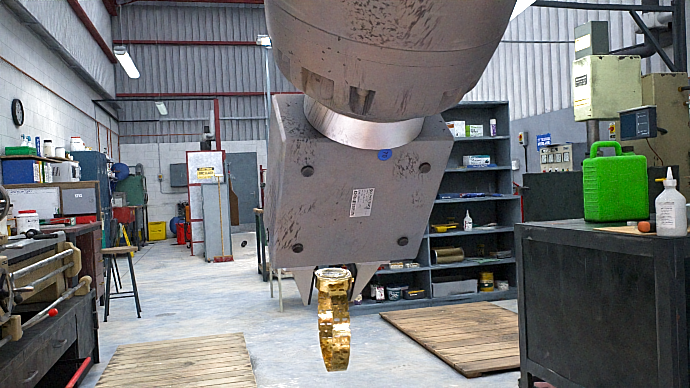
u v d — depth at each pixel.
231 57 14.743
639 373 1.613
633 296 1.619
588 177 2.098
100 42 12.011
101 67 12.359
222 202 9.160
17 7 6.359
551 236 1.981
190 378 3.099
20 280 2.827
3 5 6.165
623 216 2.033
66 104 8.806
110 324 4.941
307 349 3.872
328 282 0.341
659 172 3.649
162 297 6.118
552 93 6.826
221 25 14.674
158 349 3.716
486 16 0.203
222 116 14.723
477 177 5.482
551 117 6.766
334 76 0.216
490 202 5.517
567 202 3.902
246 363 3.319
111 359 3.539
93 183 5.854
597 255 1.759
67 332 3.060
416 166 0.283
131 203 12.714
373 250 0.318
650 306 1.558
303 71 0.225
